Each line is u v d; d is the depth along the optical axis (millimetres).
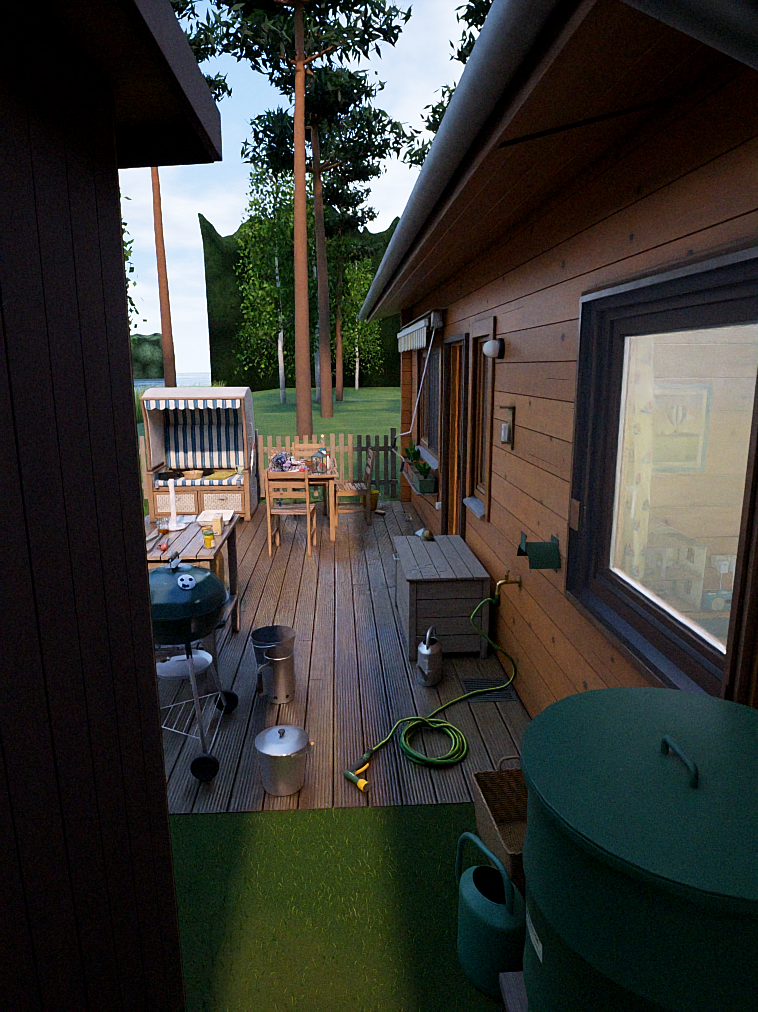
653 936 926
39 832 813
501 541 4024
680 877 884
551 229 2989
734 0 852
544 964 1129
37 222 838
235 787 2880
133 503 1223
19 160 787
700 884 871
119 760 1115
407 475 7546
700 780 1094
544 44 1310
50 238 875
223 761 3072
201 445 8394
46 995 817
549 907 1089
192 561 3577
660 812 1016
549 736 1232
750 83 1531
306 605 5097
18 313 783
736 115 1589
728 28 871
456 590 4049
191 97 1043
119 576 1136
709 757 1158
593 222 2500
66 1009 874
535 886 1139
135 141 1312
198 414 8367
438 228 3007
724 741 1207
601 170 2413
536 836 1126
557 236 2910
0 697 728
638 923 937
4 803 731
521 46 1295
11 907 738
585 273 2600
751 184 1540
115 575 1116
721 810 1018
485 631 4108
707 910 880
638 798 1050
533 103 1574
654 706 1336
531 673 3428
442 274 5260
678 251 1882
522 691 3604
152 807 1304
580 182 2622
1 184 744
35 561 819
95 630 1019
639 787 1078
